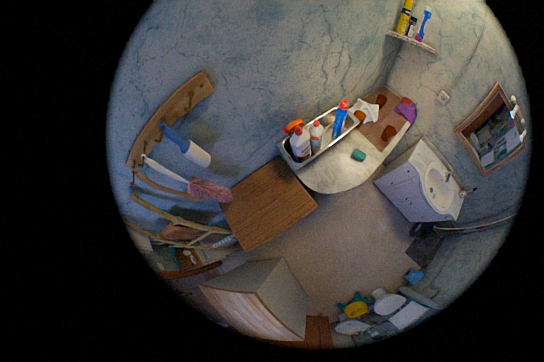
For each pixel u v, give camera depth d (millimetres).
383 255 1104
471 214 581
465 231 635
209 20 126
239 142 455
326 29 340
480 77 307
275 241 1222
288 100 489
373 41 527
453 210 635
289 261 1089
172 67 128
